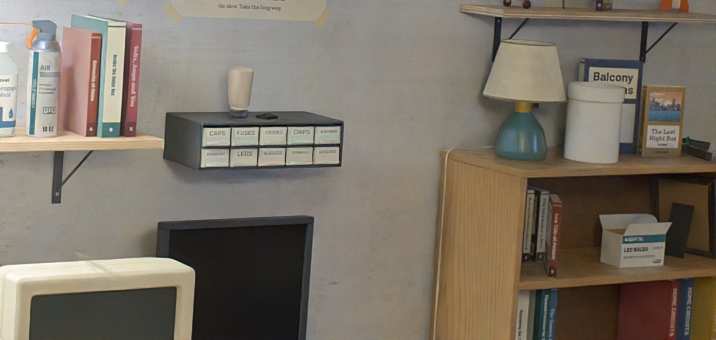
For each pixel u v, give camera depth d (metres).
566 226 4.027
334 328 3.746
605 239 3.884
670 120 3.922
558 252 3.978
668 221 4.038
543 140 3.735
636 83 3.918
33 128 3.162
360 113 3.732
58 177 3.379
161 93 3.483
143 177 3.479
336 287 3.740
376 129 3.757
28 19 3.324
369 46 3.729
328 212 3.712
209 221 3.379
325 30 3.669
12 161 3.333
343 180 3.725
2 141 3.084
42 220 3.375
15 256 3.353
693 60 4.214
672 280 3.956
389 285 3.811
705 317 4.033
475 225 3.716
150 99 3.472
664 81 4.172
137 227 3.482
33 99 3.161
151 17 3.457
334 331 3.747
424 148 3.827
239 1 3.555
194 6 3.504
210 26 3.527
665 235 3.887
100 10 3.399
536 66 3.684
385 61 3.754
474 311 3.711
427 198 3.843
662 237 3.884
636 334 4.035
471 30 3.865
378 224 3.782
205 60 3.528
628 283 4.064
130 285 2.926
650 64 4.144
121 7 3.422
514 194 3.599
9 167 3.330
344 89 3.706
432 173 3.844
